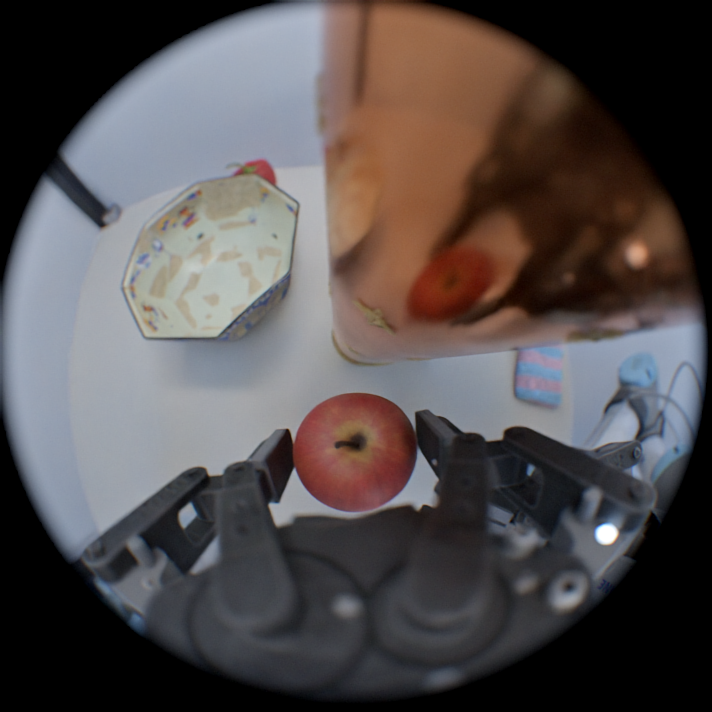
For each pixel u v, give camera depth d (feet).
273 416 0.934
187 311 0.869
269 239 0.962
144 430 0.805
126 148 0.503
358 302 0.282
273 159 1.082
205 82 0.389
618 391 0.526
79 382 0.734
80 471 0.610
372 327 0.323
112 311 0.860
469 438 0.211
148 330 0.584
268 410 0.936
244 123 0.751
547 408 1.163
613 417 0.438
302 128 0.884
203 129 0.686
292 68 0.470
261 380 0.953
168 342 0.906
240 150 0.938
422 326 0.216
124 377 0.826
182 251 0.858
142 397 0.833
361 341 0.460
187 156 0.825
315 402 0.972
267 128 0.831
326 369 1.003
